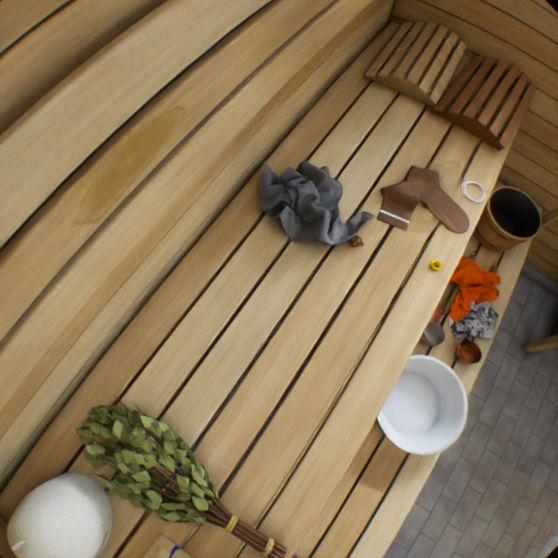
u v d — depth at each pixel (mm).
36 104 307
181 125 505
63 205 396
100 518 597
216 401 717
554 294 1797
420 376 1164
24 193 339
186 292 800
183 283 808
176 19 376
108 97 364
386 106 1009
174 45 399
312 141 956
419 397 1141
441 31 1046
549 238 1528
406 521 1423
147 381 730
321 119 985
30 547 472
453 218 867
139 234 570
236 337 765
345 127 975
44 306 460
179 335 765
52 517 519
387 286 808
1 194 315
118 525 629
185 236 808
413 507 1443
